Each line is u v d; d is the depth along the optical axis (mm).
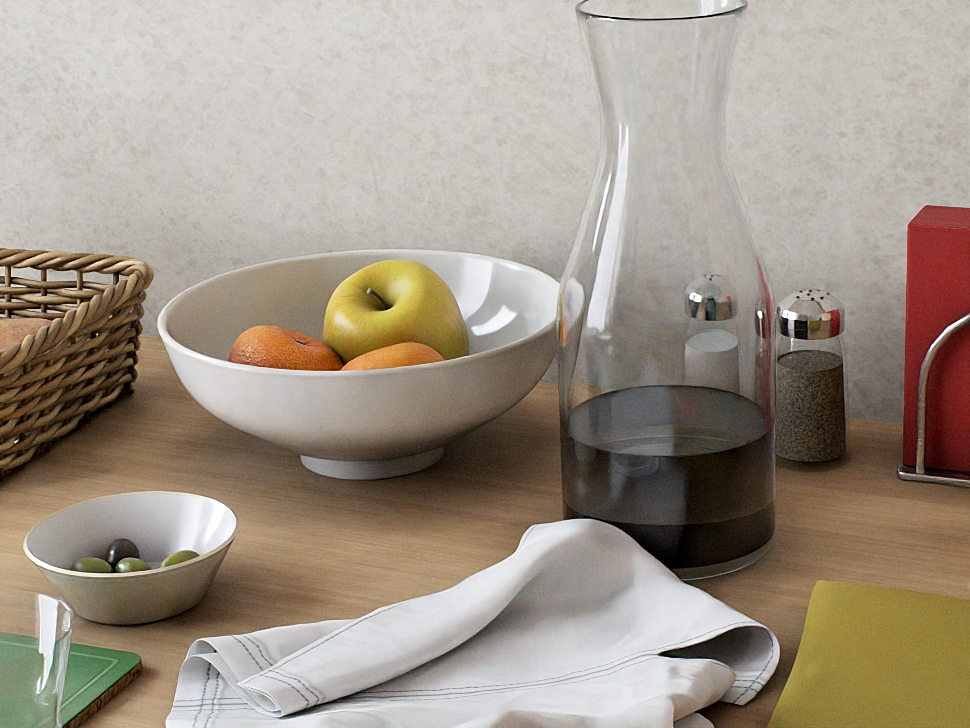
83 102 1361
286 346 1112
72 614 986
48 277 1415
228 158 1328
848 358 1196
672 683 843
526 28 1218
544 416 1201
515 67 1228
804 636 905
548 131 1231
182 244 1362
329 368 1118
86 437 1199
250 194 1329
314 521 1076
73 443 1191
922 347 1079
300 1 1274
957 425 1084
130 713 895
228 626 968
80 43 1349
